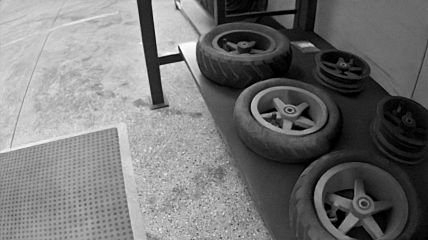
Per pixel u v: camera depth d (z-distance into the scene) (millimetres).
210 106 757
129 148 939
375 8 798
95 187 804
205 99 782
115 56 1421
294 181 571
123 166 869
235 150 640
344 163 514
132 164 889
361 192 487
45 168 853
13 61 1494
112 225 711
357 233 468
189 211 762
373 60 877
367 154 514
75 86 1230
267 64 762
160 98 1094
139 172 865
